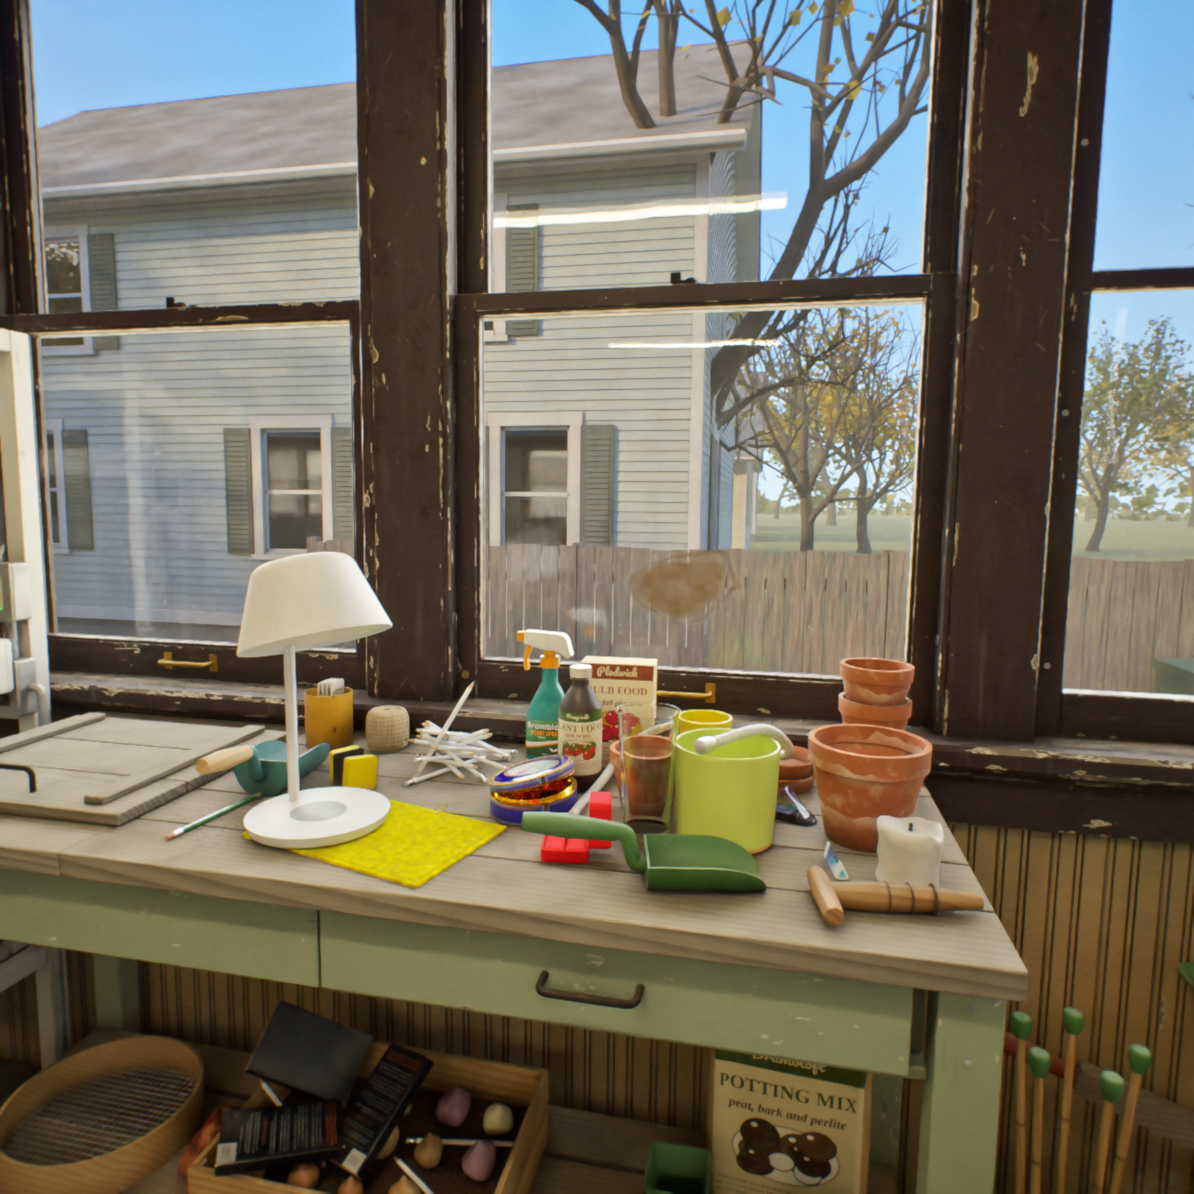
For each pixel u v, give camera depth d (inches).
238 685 65.67
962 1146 32.76
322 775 51.45
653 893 36.42
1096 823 51.37
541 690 54.41
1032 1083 54.58
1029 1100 54.73
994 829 53.44
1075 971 53.27
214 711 62.72
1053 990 53.69
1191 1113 47.90
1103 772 49.48
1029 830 53.09
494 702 61.08
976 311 50.53
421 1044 64.41
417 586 60.49
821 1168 47.79
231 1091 59.48
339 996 65.78
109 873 39.32
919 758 39.73
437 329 58.14
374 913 36.38
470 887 36.78
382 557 60.86
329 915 38.27
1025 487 50.95
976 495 51.61
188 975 68.60
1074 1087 49.32
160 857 39.48
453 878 37.64
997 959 31.43
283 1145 47.39
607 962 35.48
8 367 60.93
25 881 41.99
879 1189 51.55
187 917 40.03
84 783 47.37
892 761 39.27
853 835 40.95
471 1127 52.97
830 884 35.16
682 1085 60.02
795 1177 48.28
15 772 49.11
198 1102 56.07
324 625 38.90
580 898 35.88
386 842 41.11
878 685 47.13
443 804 45.67
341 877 37.61
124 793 45.44
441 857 39.48
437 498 59.45
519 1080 54.94
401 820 43.93
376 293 58.85
